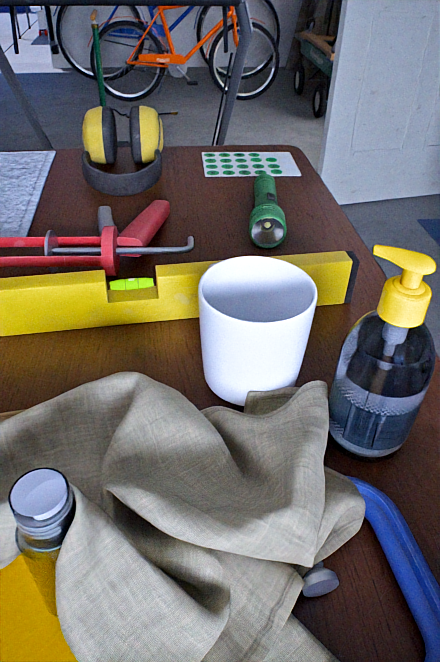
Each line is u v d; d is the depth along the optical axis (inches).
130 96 141.39
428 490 14.39
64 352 18.49
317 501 11.83
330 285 20.45
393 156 90.42
